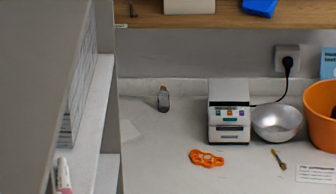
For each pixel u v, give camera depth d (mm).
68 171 1494
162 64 2693
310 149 2473
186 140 2523
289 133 2451
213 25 2383
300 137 2528
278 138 2460
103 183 1964
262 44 2642
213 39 2636
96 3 1833
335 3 2486
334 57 2609
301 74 2702
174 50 2662
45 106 1089
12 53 1215
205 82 2710
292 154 2453
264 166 2404
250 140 2519
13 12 1335
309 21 2383
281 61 2628
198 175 2372
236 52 2661
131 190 2316
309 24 2373
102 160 2044
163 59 2683
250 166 2405
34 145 1012
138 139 2529
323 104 2560
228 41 2639
